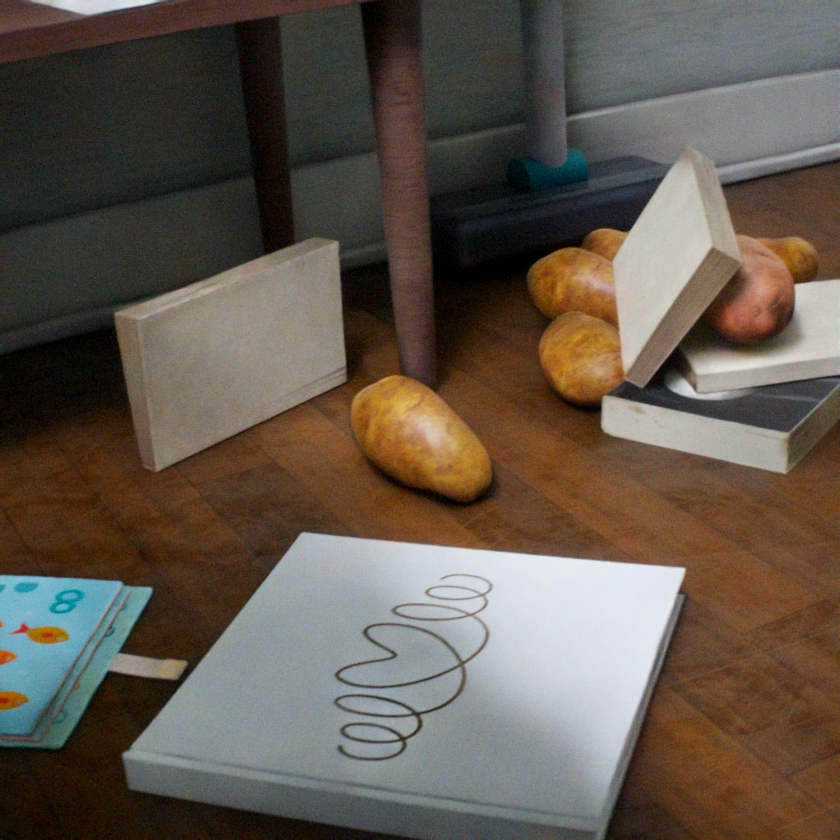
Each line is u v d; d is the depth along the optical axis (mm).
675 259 973
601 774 633
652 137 1438
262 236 1238
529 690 694
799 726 683
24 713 712
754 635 756
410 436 898
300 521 903
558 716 674
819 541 837
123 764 692
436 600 773
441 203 1295
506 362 1106
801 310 1026
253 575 847
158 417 965
